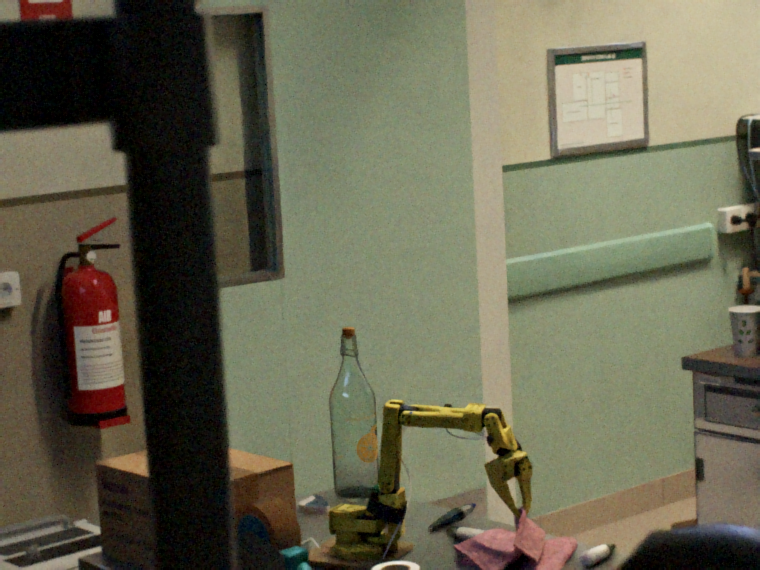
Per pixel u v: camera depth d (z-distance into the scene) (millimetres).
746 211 6288
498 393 5476
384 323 5094
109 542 2998
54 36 521
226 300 4727
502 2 5494
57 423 4588
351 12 4925
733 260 6326
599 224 5858
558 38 5665
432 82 5140
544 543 2892
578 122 5748
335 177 4935
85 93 530
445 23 5154
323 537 3054
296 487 4932
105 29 529
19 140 4453
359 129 4977
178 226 527
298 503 3226
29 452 4542
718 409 4155
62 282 4445
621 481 6030
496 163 5393
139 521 2922
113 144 531
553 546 2867
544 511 5796
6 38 511
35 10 4450
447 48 5167
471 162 5265
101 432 4677
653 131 5995
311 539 3046
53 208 4531
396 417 2846
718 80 6194
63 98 525
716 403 4157
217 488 543
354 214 4989
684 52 6066
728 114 6244
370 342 5065
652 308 6063
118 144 526
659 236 6026
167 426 537
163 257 528
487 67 5337
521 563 2823
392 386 5133
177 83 518
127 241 4682
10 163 4442
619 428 6002
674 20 6020
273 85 4768
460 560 2886
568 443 5845
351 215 4983
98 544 4151
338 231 4957
